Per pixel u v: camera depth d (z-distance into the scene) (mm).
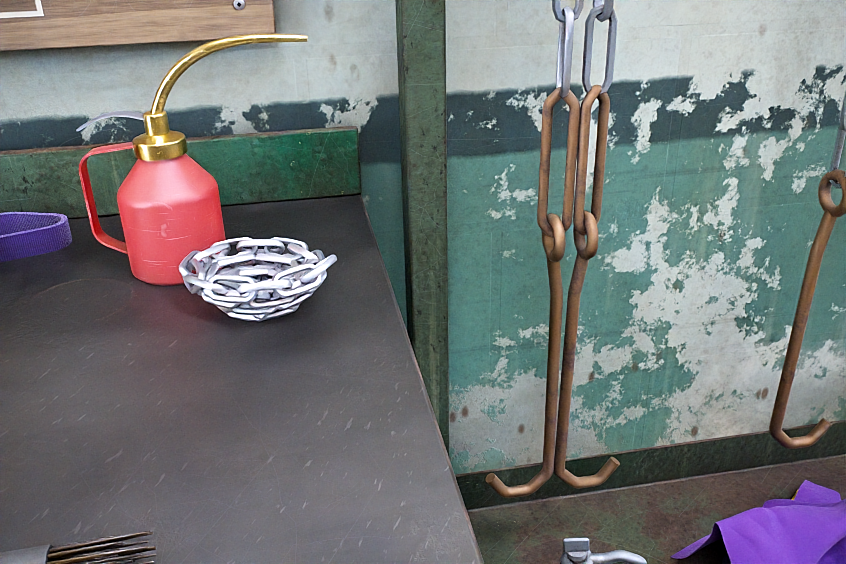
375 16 755
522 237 887
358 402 477
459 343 933
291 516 391
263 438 448
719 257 947
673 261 938
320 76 770
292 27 746
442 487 408
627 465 966
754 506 946
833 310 1014
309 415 466
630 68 824
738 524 804
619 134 854
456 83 798
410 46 704
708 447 977
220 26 708
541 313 936
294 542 375
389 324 562
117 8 687
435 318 831
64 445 446
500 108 817
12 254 677
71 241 709
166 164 602
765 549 801
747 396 1051
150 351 536
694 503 953
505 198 863
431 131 742
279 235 713
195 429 457
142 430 457
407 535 378
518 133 833
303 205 780
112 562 345
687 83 843
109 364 523
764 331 1009
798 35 842
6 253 674
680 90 845
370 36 763
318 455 433
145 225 602
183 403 481
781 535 812
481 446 1007
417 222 780
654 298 956
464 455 1008
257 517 391
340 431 452
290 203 786
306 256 585
